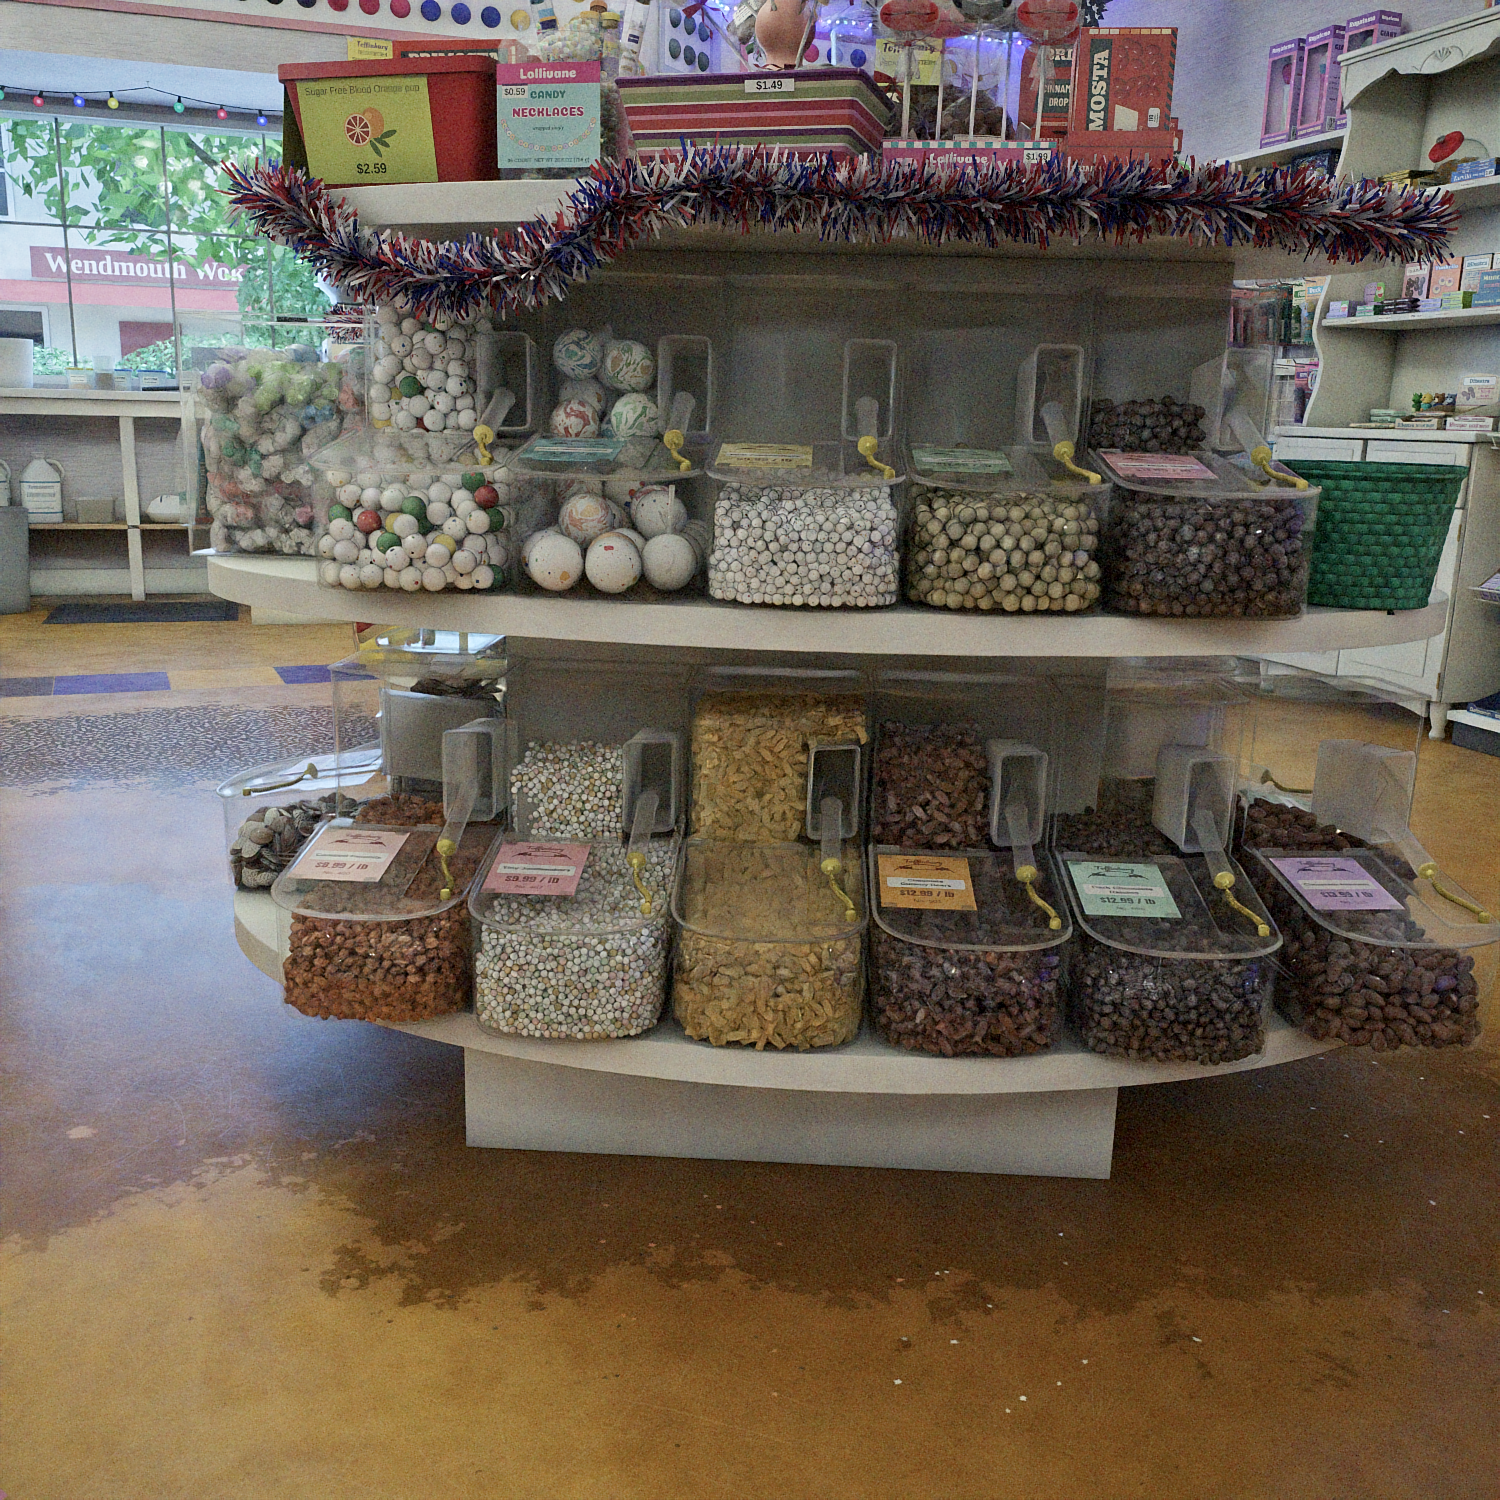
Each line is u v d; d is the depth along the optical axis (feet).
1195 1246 4.991
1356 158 14.438
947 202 4.525
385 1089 5.977
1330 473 4.962
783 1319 4.528
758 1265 4.812
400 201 5.016
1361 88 14.016
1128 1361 4.369
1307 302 15.719
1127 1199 5.282
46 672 14.769
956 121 5.133
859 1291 4.683
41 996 6.810
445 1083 6.044
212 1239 4.877
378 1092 5.950
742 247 5.454
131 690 13.965
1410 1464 3.966
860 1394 4.190
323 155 5.254
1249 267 5.675
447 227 5.083
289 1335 4.386
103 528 19.777
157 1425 3.987
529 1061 5.430
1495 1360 4.420
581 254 4.694
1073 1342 4.453
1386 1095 6.164
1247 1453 3.991
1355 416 15.141
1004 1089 4.771
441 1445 3.939
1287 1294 4.729
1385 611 5.088
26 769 10.927
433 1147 5.520
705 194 4.525
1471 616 13.002
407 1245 4.872
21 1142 5.476
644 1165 5.430
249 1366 4.241
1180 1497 3.821
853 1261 4.849
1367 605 5.050
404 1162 5.406
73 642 16.609
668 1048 4.781
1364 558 5.003
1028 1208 5.204
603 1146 5.495
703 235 5.117
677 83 4.743
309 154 5.268
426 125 5.097
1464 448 12.648
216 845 9.188
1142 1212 5.198
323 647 16.722
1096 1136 5.376
